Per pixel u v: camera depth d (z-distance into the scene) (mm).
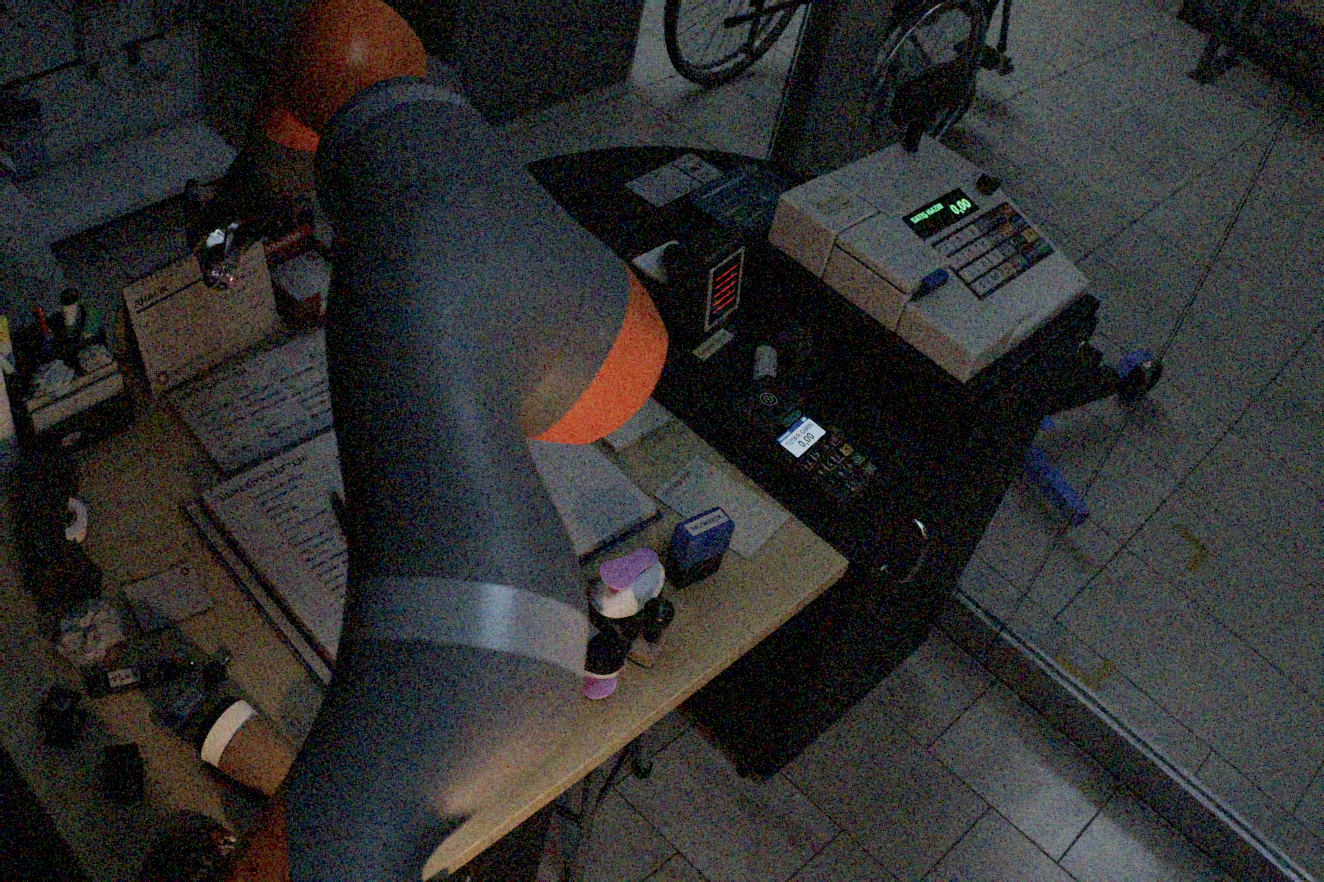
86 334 1359
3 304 2233
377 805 613
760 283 1699
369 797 614
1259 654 2432
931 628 2242
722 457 1521
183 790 1116
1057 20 4459
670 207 1865
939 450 1588
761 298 1709
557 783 1186
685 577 1356
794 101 2139
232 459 1394
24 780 1096
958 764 2156
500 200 727
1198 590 2534
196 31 2833
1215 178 3819
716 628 1342
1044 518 2615
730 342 1662
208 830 1076
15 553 1265
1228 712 2314
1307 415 3024
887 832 2043
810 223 1601
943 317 1534
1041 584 2482
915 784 2116
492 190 730
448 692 635
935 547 1862
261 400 1463
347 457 701
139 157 2836
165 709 1171
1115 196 3609
